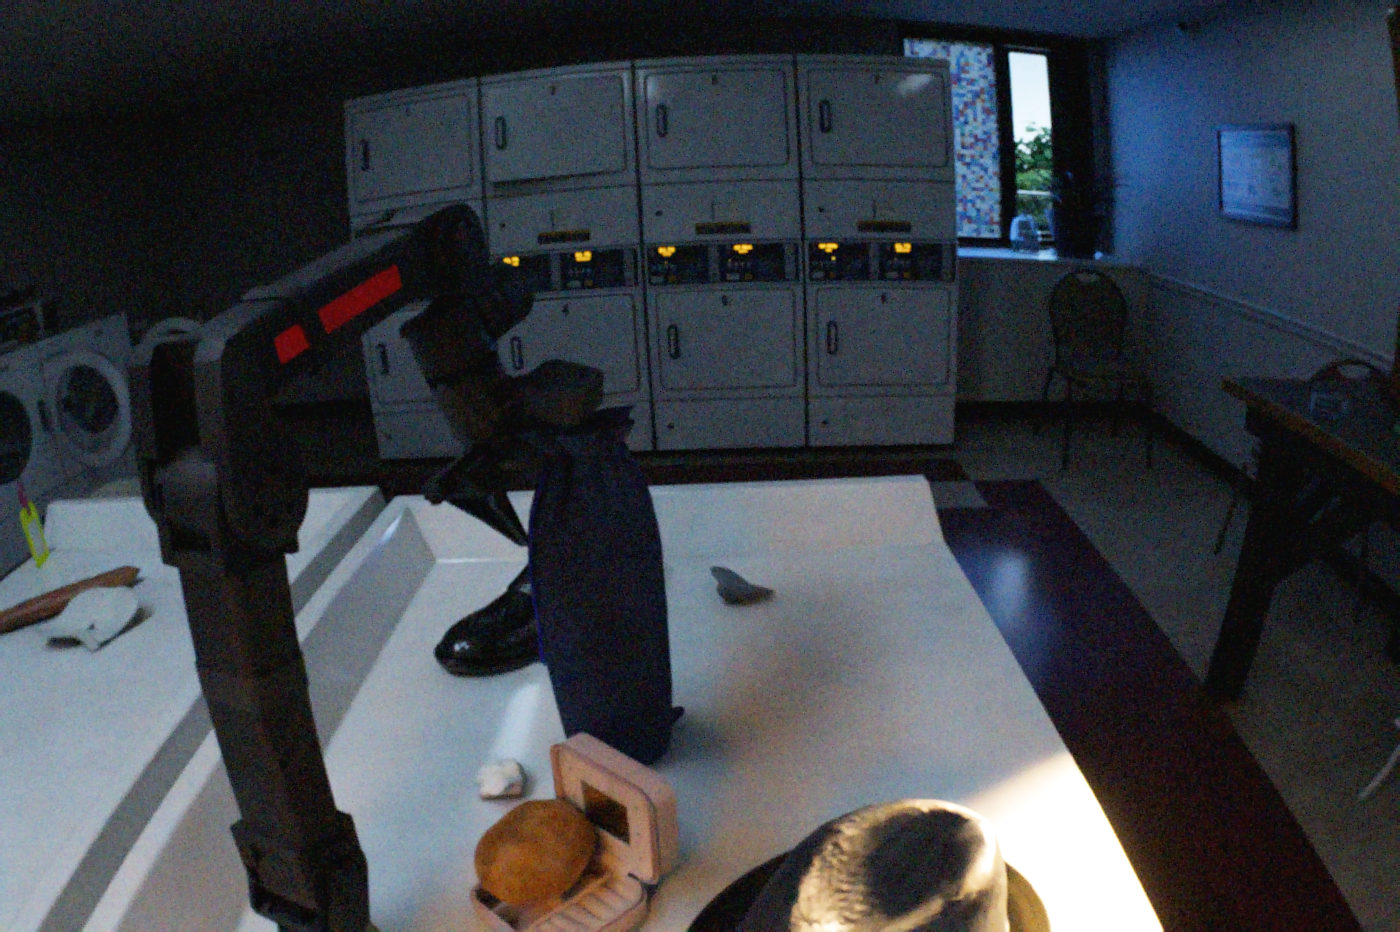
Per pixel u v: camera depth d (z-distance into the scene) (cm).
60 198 346.5
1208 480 348.0
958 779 67.8
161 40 258.0
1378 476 115.7
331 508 119.9
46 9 164.8
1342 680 189.2
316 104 441.1
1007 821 61.7
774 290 371.7
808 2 380.1
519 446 63.0
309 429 489.3
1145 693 201.9
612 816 55.8
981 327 432.1
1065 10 347.1
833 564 110.0
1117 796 165.0
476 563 113.8
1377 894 112.0
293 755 41.1
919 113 337.3
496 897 55.7
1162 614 240.4
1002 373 441.2
